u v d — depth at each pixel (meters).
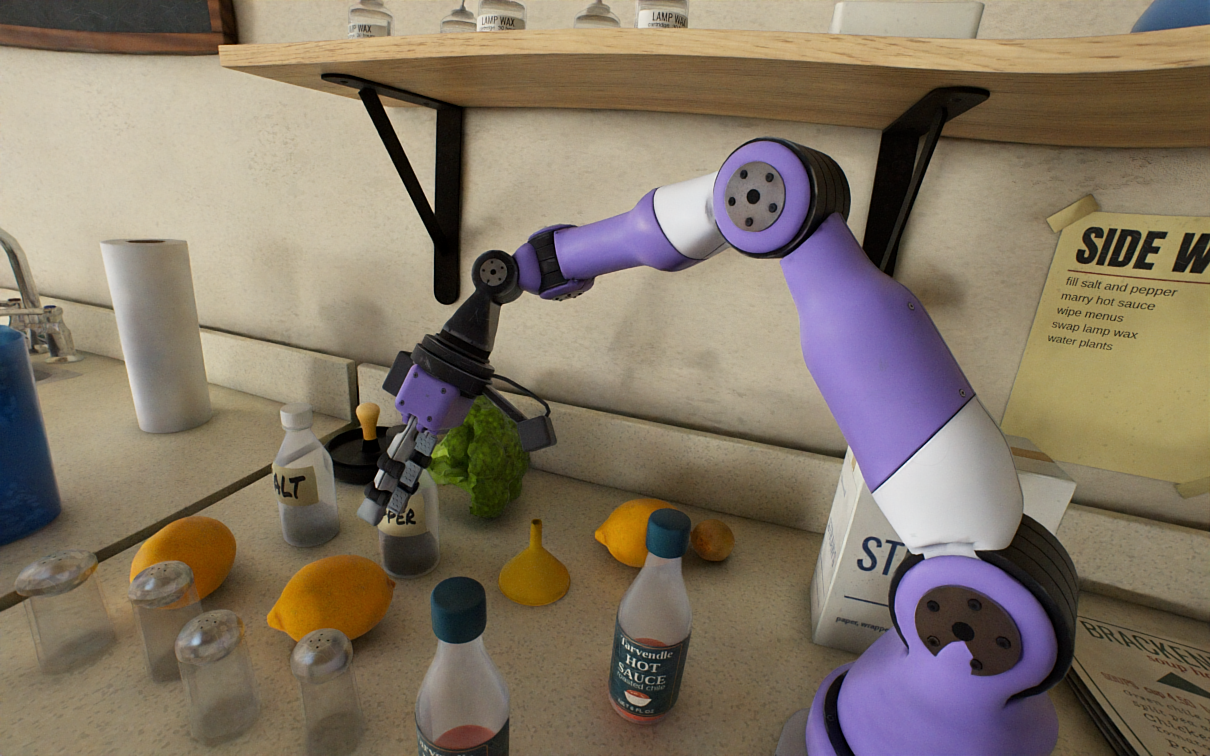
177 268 0.715
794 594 0.551
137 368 0.718
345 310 0.854
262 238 0.871
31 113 0.964
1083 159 0.508
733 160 0.284
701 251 0.331
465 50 0.412
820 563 0.532
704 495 0.697
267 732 0.357
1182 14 0.336
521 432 0.420
